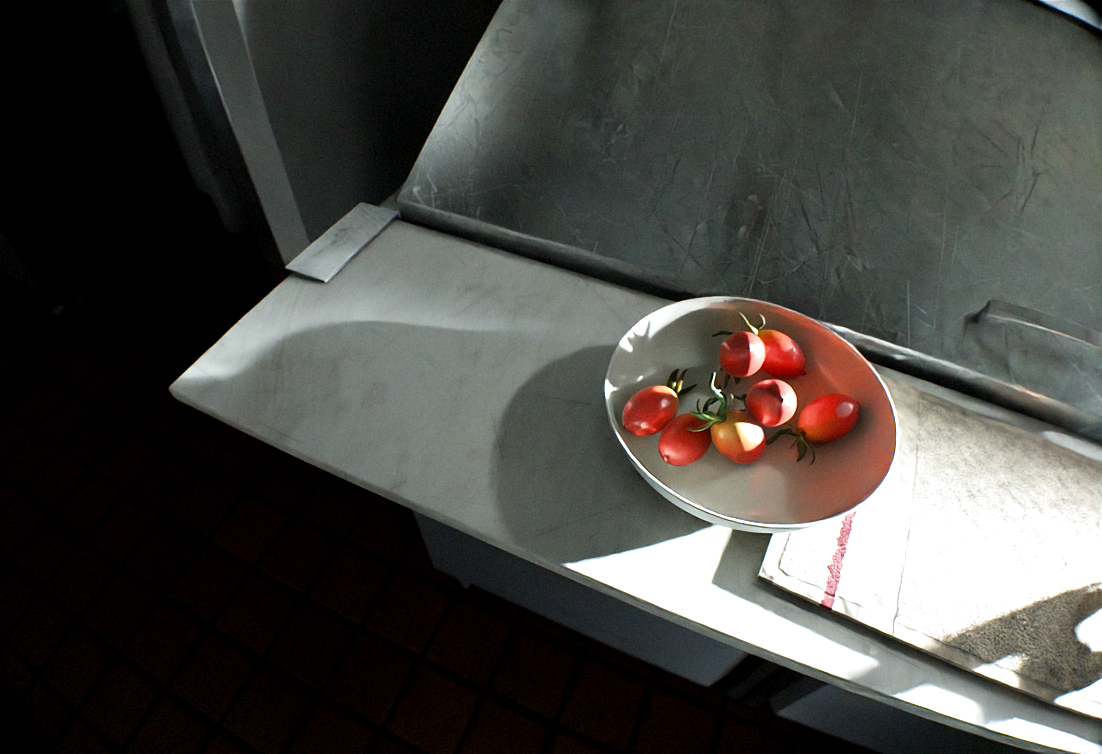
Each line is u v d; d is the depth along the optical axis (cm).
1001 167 45.2
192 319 174.3
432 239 52.2
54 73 130.5
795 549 33.2
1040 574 32.1
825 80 49.9
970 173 45.5
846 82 49.5
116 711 101.3
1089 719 26.6
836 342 39.6
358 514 133.8
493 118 54.1
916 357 42.8
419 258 50.3
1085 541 33.5
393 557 127.3
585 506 35.1
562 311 46.5
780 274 45.8
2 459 137.1
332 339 43.6
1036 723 26.8
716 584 32.2
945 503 35.4
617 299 47.7
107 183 159.7
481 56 56.5
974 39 48.9
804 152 48.3
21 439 141.8
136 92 157.6
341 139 79.9
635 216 49.1
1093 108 45.3
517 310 46.4
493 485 35.8
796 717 88.6
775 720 107.6
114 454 140.8
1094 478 36.8
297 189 75.3
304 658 112.0
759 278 46.0
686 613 31.1
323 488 137.8
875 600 31.2
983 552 33.1
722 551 33.5
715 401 38.1
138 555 123.5
